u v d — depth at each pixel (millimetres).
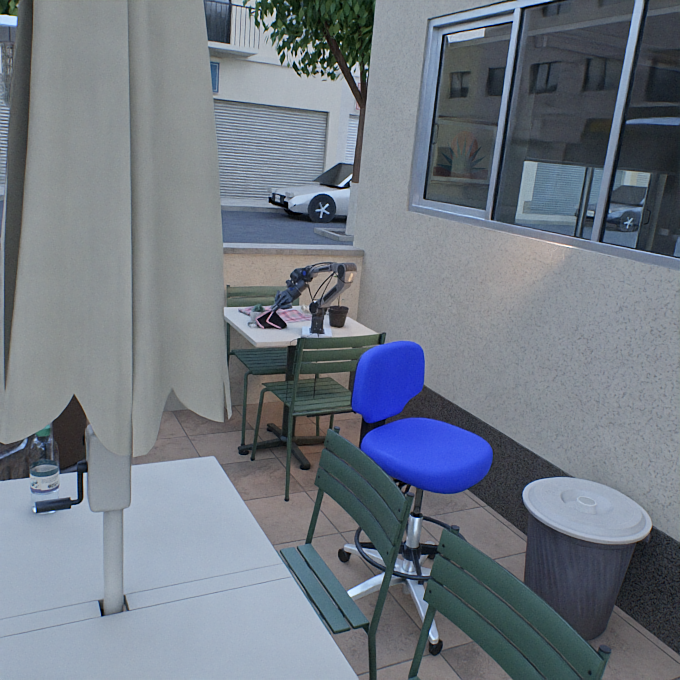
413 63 3890
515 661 1402
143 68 975
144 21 970
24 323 1020
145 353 1035
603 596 2421
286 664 1236
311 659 1254
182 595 1397
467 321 3540
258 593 1425
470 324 3518
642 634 2569
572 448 2916
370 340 3263
